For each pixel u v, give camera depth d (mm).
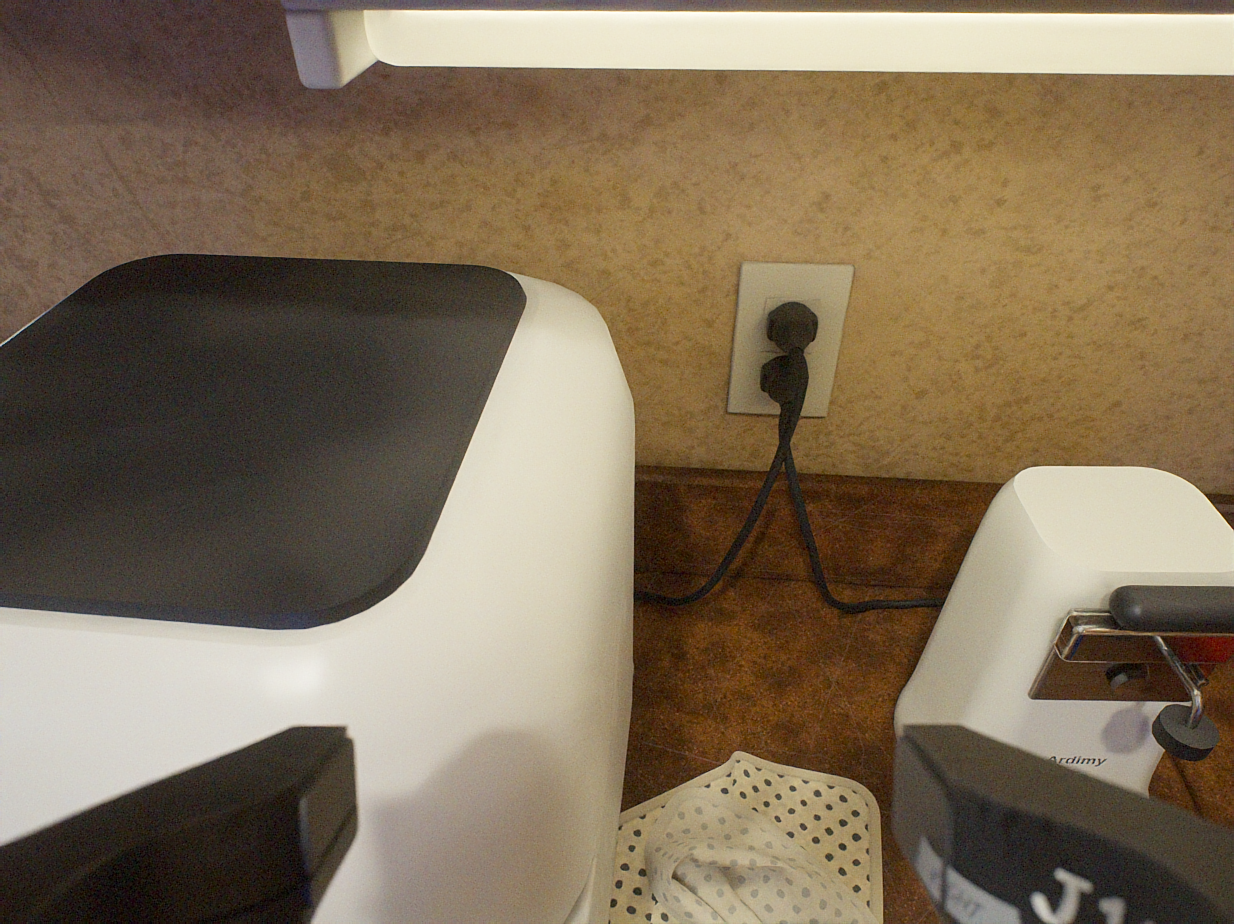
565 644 239
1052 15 202
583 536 271
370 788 193
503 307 326
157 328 316
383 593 211
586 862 289
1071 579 373
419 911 214
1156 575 369
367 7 197
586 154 484
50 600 209
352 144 494
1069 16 202
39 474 246
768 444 603
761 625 625
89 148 511
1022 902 94
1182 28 201
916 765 112
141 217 537
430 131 485
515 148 486
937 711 484
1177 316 512
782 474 608
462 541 230
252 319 320
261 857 98
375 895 205
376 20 217
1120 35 203
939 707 481
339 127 488
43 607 209
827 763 534
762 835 489
